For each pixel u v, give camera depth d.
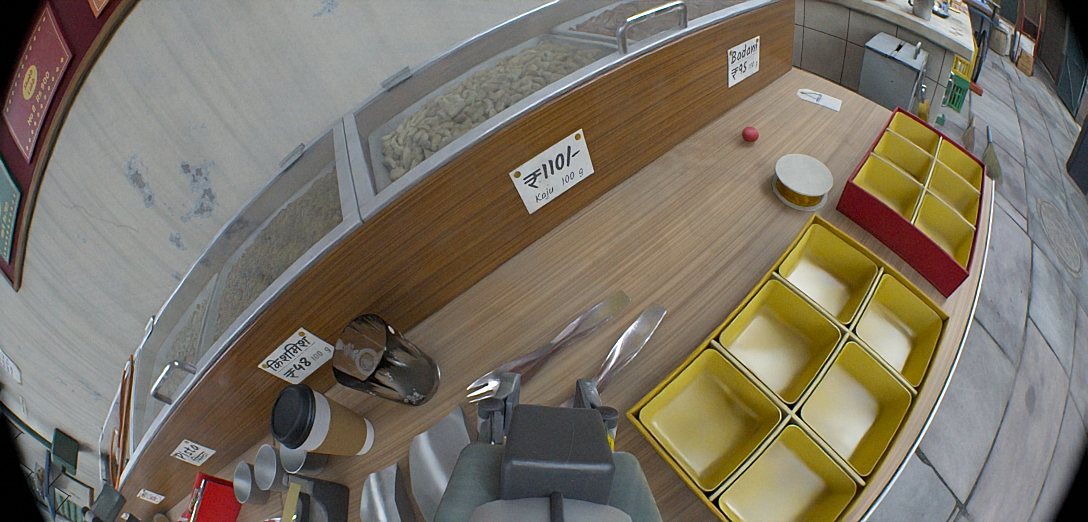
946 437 0.446
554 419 0.101
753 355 0.239
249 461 0.316
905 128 0.285
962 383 0.497
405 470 0.269
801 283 0.257
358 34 0.394
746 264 0.294
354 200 0.281
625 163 0.394
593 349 0.295
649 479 0.213
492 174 0.310
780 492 0.167
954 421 0.454
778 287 0.235
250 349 0.261
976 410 0.409
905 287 0.180
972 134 0.889
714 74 0.377
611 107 0.332
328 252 0.265
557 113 0.305
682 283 0.306
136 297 0.334
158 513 0.243
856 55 0.584
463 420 0.261
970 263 0.148
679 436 0.222
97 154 0.180
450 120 0.406
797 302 0.222
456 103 0.419
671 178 0.393
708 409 0.227
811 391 0.193
